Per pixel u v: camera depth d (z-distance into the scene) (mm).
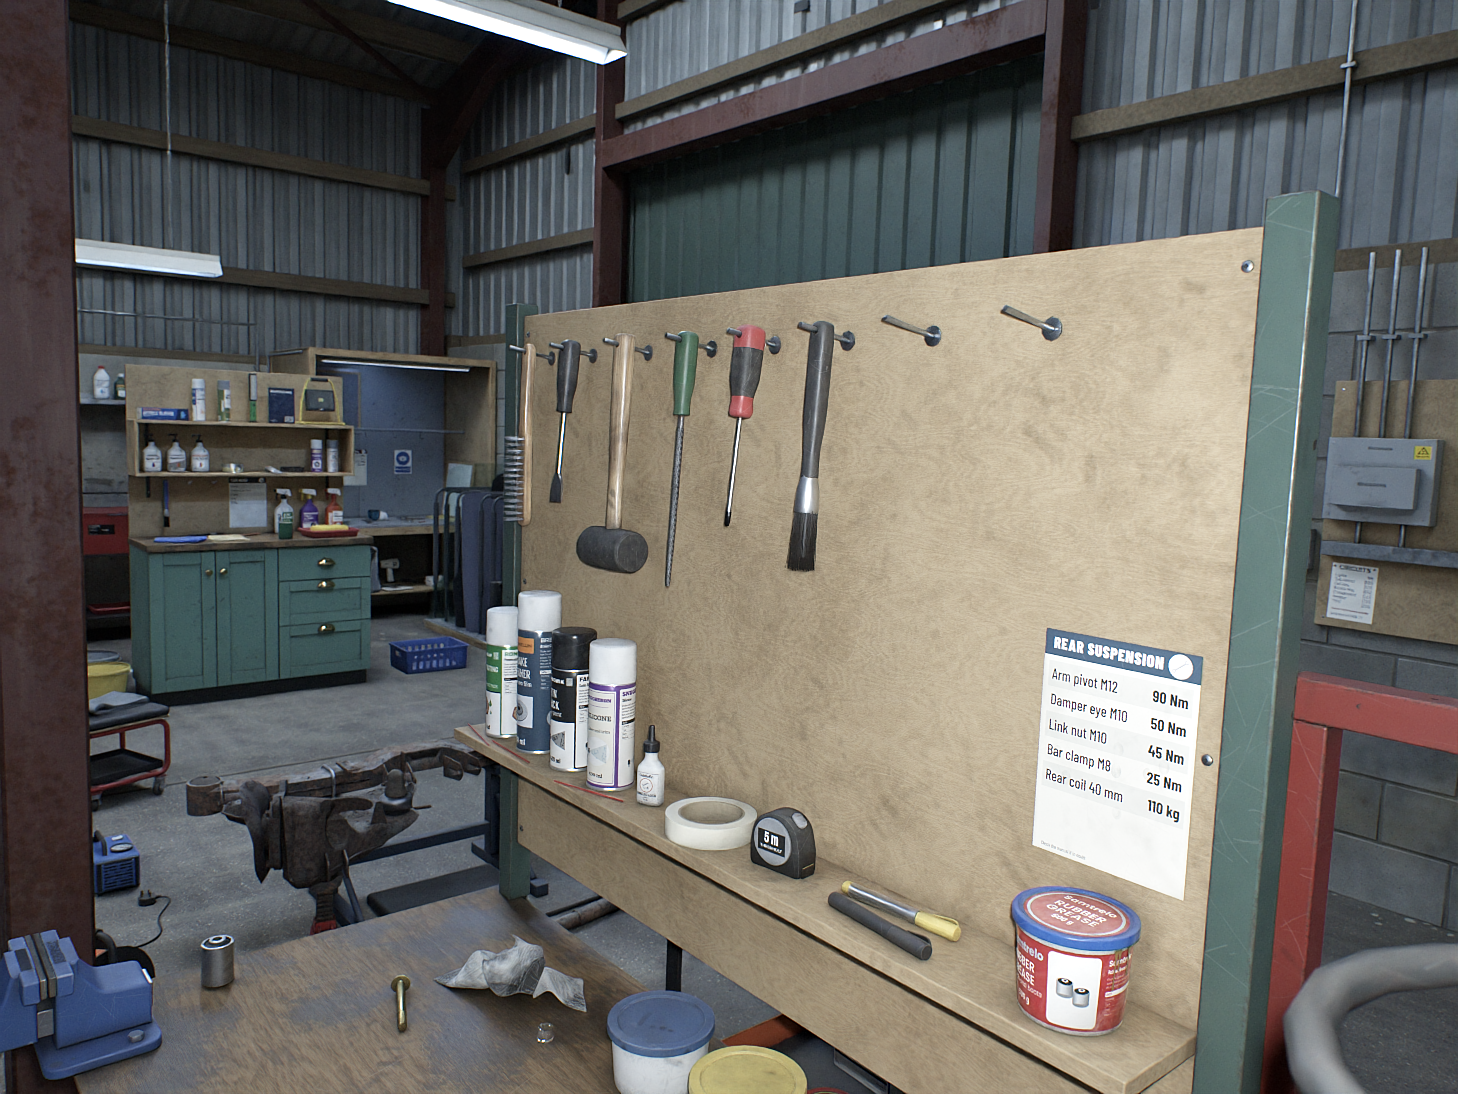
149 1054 1349
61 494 2067
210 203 8248
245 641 6043
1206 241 868
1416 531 3654
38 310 2013
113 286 7897
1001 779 1044
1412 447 3593
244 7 7540
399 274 9273
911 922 1078
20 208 1979
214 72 8174
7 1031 1291
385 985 1533
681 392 1327
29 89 1970
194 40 7998
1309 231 795
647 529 1486
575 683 1506
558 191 8251
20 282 1991
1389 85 3858
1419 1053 2888
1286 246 808
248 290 8503
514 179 8769
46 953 1347
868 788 1182
